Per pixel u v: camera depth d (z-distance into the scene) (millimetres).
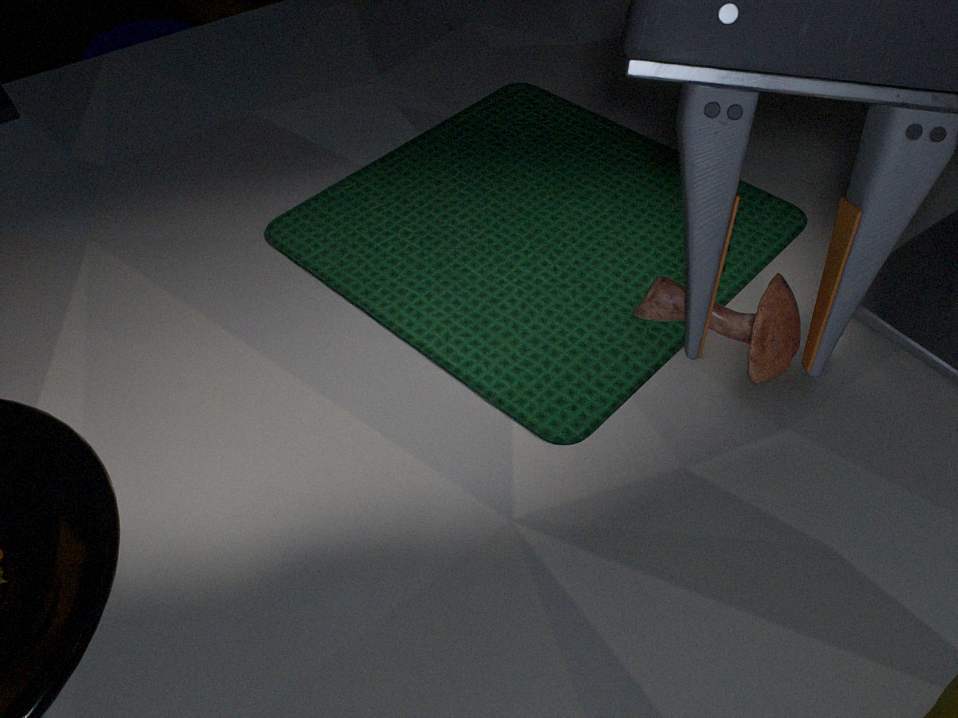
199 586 413
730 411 487
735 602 406
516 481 455
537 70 757
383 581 415
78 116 709
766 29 227
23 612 398
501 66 762
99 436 477
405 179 640
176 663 387
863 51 226
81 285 564
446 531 434
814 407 489
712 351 519
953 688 337
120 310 547
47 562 416
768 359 274
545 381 500
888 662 386
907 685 378
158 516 441
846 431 476
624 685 379
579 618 401
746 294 554
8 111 697
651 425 480
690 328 276
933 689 377
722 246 261
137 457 467
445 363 511
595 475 457
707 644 392
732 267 569
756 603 406
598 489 451
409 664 386
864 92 242
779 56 229
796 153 665
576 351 517
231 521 439
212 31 812
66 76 754
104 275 571
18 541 424
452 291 554
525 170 647
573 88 735
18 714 351
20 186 641
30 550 421
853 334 529
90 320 541
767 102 718
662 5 229
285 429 480
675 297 292
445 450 469
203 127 696
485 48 785
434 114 708
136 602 408
